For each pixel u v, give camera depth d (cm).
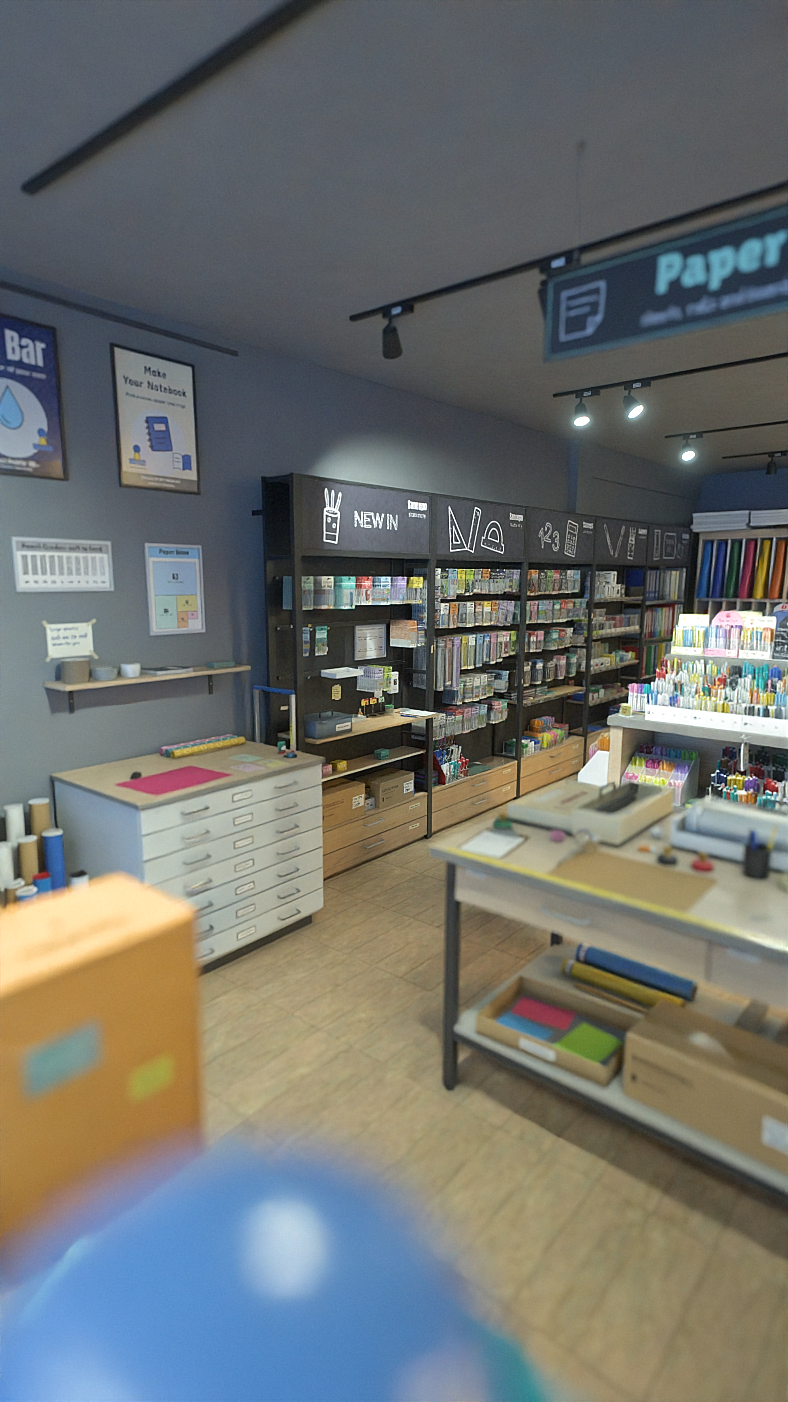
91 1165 118.5
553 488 669.0
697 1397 172.5
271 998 326.3
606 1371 177.3
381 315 359.0
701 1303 193.6
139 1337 24.5
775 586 826.1
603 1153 241.0
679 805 412.0
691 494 907.8
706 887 221.5
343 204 254.0
